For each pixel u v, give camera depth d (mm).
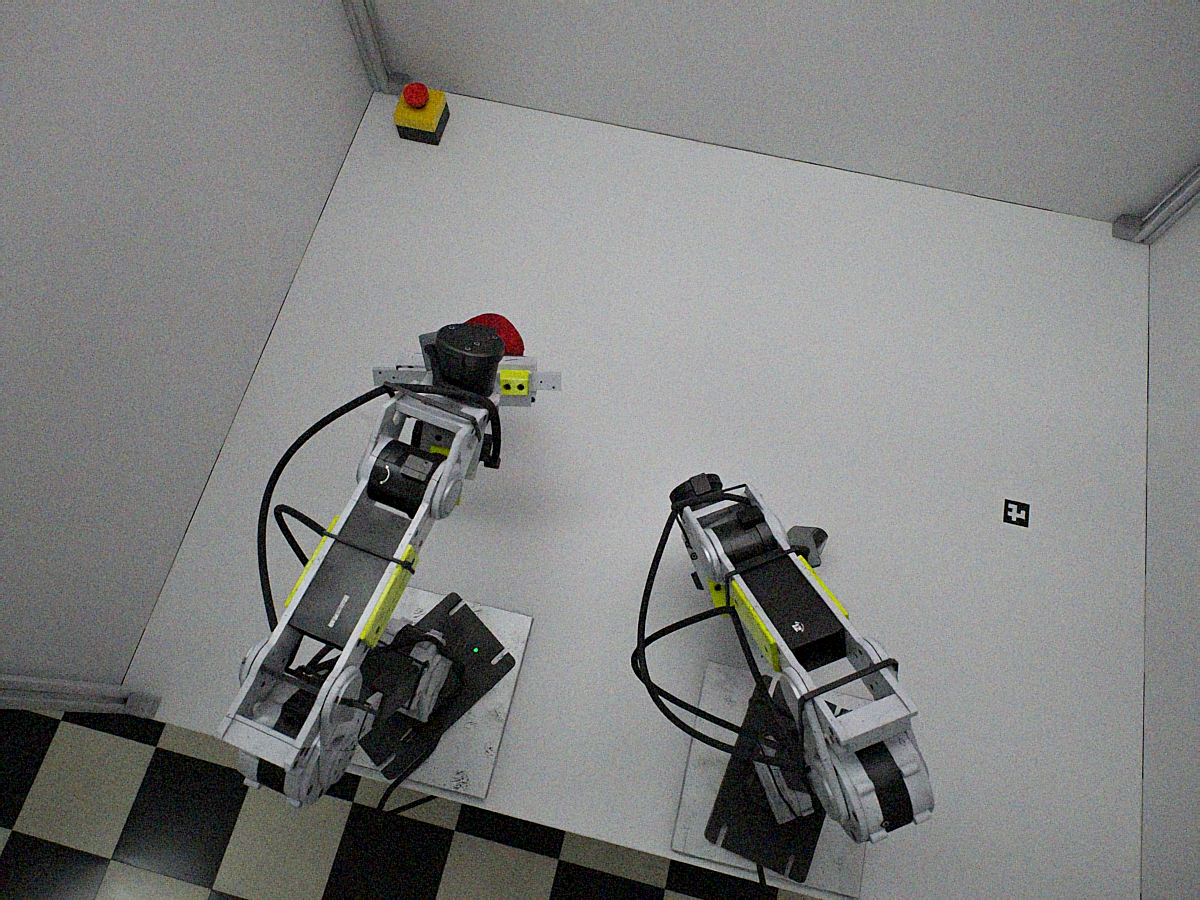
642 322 1234
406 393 691
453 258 1272
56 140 758
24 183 734
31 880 1723
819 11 1070
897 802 614
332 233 1288
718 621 1081
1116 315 1239
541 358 1213
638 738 1031
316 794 667
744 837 968
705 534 792
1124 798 1008
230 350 1130
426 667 833
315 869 1731
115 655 1027
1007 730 1035
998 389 1197
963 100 1147
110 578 983
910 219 1298
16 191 728
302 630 654
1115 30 996
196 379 1066
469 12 1213
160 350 979
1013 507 1135
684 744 1029
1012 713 1042
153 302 947
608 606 1088
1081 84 1077
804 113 1239
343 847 1745
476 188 1317
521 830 1757
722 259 1272
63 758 1805
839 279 1260
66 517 884
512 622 1064
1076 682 1055
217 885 1720
